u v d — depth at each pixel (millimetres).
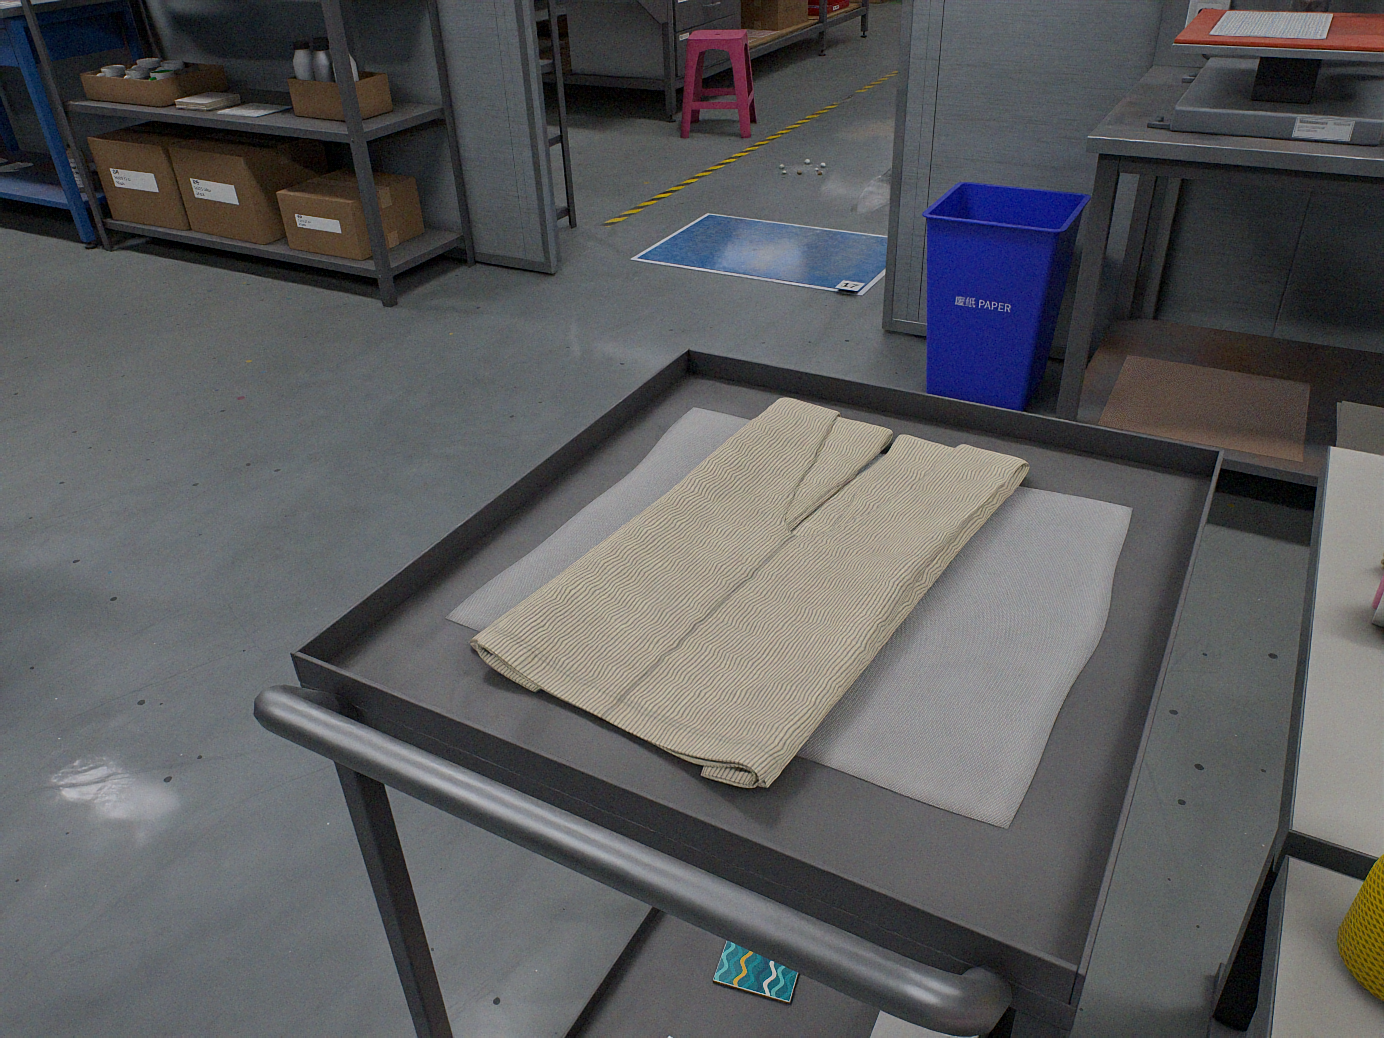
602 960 1461
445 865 1608
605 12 5639
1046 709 652
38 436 2865
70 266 4061
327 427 2844
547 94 6475
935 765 617
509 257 3814
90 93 3896
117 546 2390
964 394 2802
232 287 3795
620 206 4448
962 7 2685
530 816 521
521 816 522
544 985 1433
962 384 2789
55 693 1975
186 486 2606
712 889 480
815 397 1024
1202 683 1880
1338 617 840
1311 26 1926
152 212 4022
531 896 1554
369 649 727
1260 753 1736
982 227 2535
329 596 2199
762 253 3871
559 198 4582
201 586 2247
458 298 3617
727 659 695
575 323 3390
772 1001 1249
